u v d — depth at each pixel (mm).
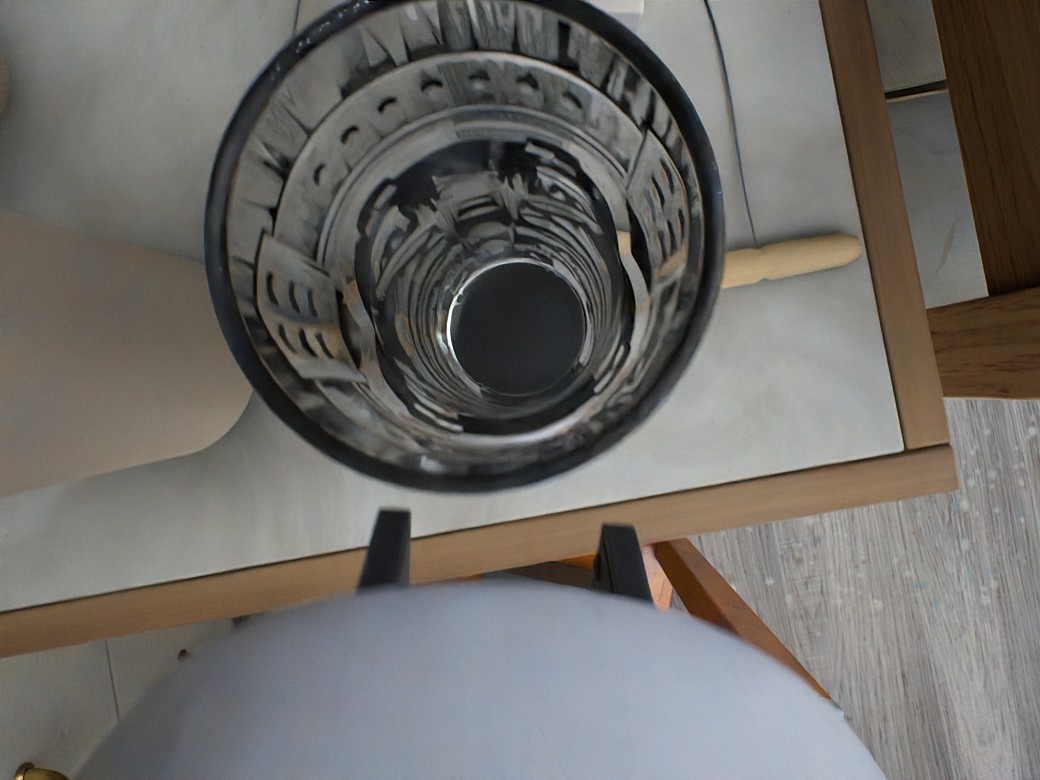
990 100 276
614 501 255
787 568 1020
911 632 1013
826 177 253
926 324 252
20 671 611
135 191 262
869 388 252
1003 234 282
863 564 1017
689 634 57
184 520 259
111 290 183
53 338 161
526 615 54
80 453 181
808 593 1019
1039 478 1010
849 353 252
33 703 619
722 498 254
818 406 252
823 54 254
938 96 807
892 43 816
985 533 1012
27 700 613
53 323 161
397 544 81
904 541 1015
